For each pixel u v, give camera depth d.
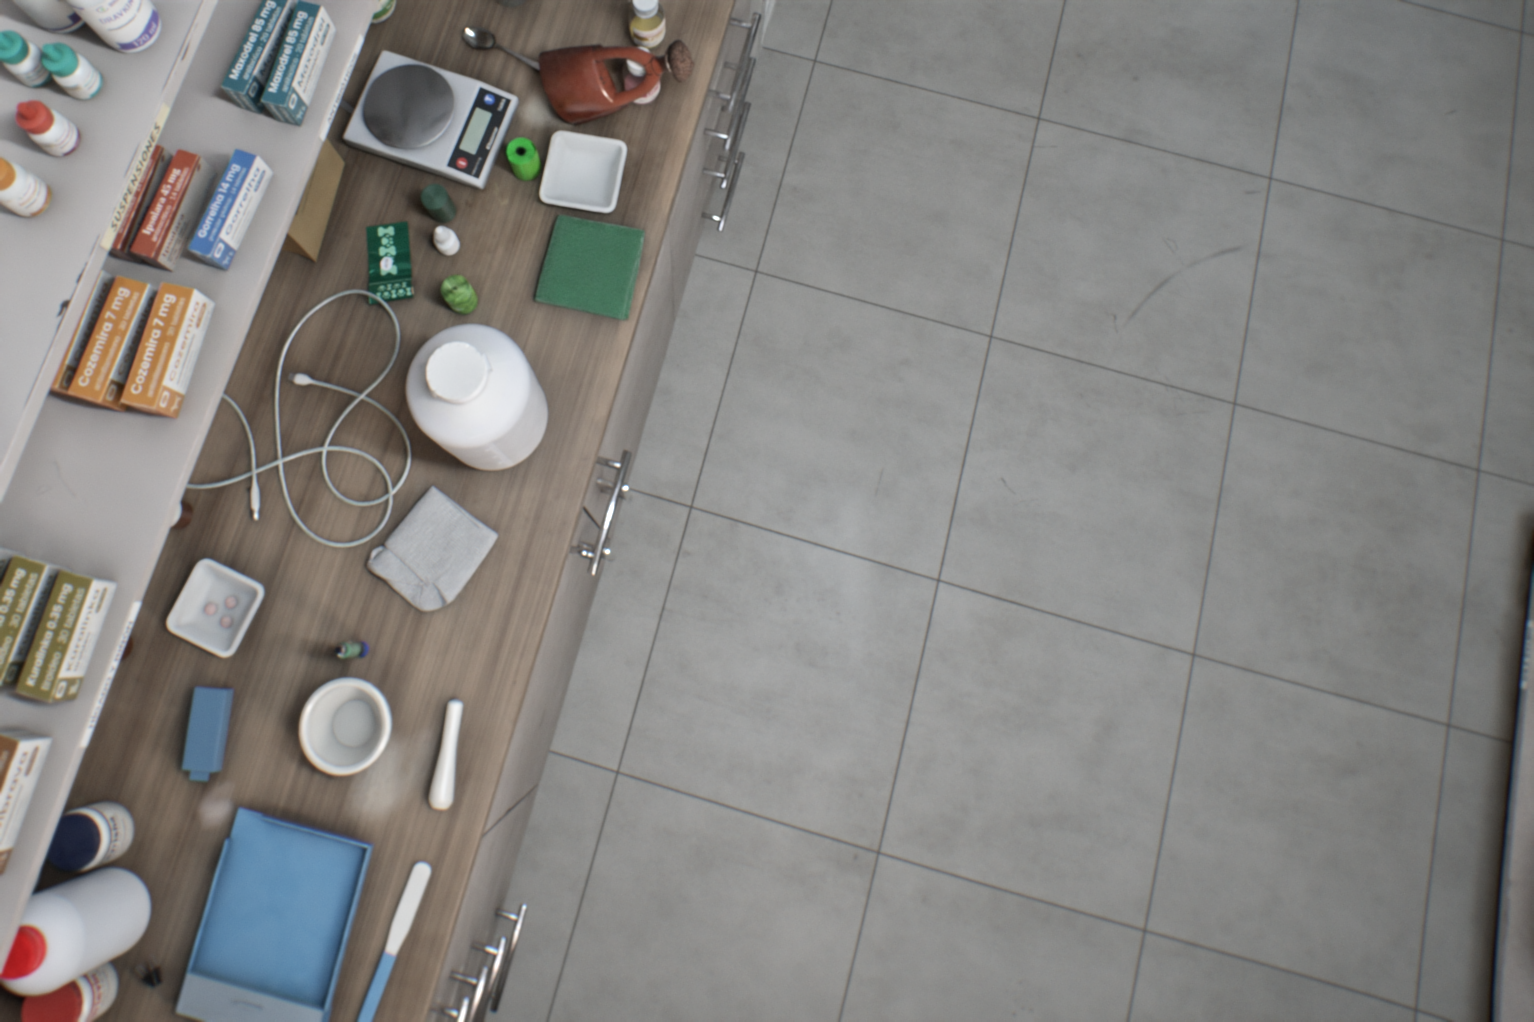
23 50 0.923
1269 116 2.647
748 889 2.219
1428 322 2.516
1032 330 2.513
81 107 0.959
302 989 1.370
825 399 2.474
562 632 1.872
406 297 1.601
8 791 1.049
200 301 1.188
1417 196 2.594
